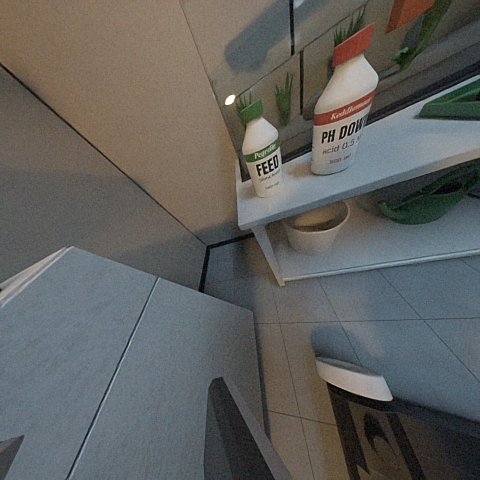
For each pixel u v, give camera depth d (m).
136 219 0.668
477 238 0.437
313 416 0.444
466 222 0.475
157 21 0.346
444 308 0.465
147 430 0.157
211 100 0.466
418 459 0.272
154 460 0.155
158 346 0.197
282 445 0.435
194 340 0.265
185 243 0.979
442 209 0.465
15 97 0.409
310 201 0.218
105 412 0.132
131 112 0.490
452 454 0.262
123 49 0.380
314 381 0.491
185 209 0.886
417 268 0.561
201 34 0.362
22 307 0.107
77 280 0.140
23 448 0.093
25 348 0.104
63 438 0.107
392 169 0.185
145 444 0.152
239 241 1.185
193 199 0.819
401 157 0.192
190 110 0.487
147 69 0.410
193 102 0.470
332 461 0.383
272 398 0.510
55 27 0.352
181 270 0.858
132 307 0.180
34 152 0.412
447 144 0.172
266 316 0.701
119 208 0.605
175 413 0.192
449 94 0.212
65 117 0.500
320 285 0.681
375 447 0.266
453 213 0.508
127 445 0.139
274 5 0.330
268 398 0.514
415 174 0.179
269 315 0.698
